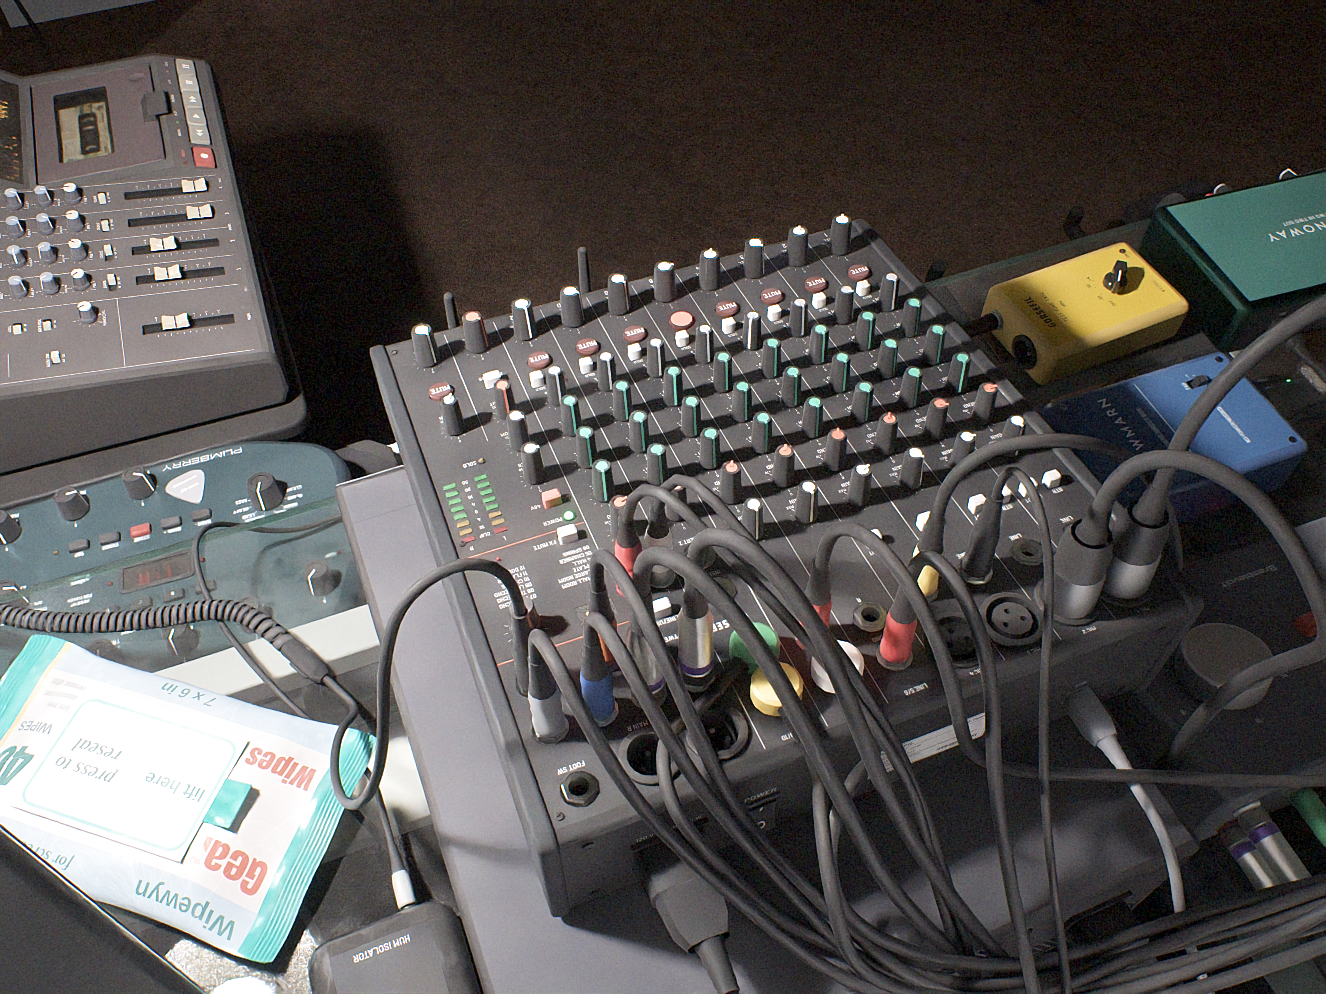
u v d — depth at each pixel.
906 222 1.966
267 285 0.994
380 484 0.567
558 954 0.434
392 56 2.252
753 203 1.993
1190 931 0.432
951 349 0.547
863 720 0.367
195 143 1.008
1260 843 0.511
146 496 0.756
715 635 0.440
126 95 1.037
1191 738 0.455
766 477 0.495
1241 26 2.335
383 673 0.375
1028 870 0.454
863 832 0.373
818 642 0.354
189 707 0.571
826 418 0.518
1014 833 0.463
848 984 0.419
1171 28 2.329
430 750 0.483
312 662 0.599
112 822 0.531
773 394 0.530
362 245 1.922
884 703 0.418
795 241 0.583
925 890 0.449
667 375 0.514
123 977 0.261
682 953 0.435
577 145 2.088
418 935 0.502
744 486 0.492
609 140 2.097
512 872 0.453
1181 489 0.629
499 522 0.482
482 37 2.294
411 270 1.887
